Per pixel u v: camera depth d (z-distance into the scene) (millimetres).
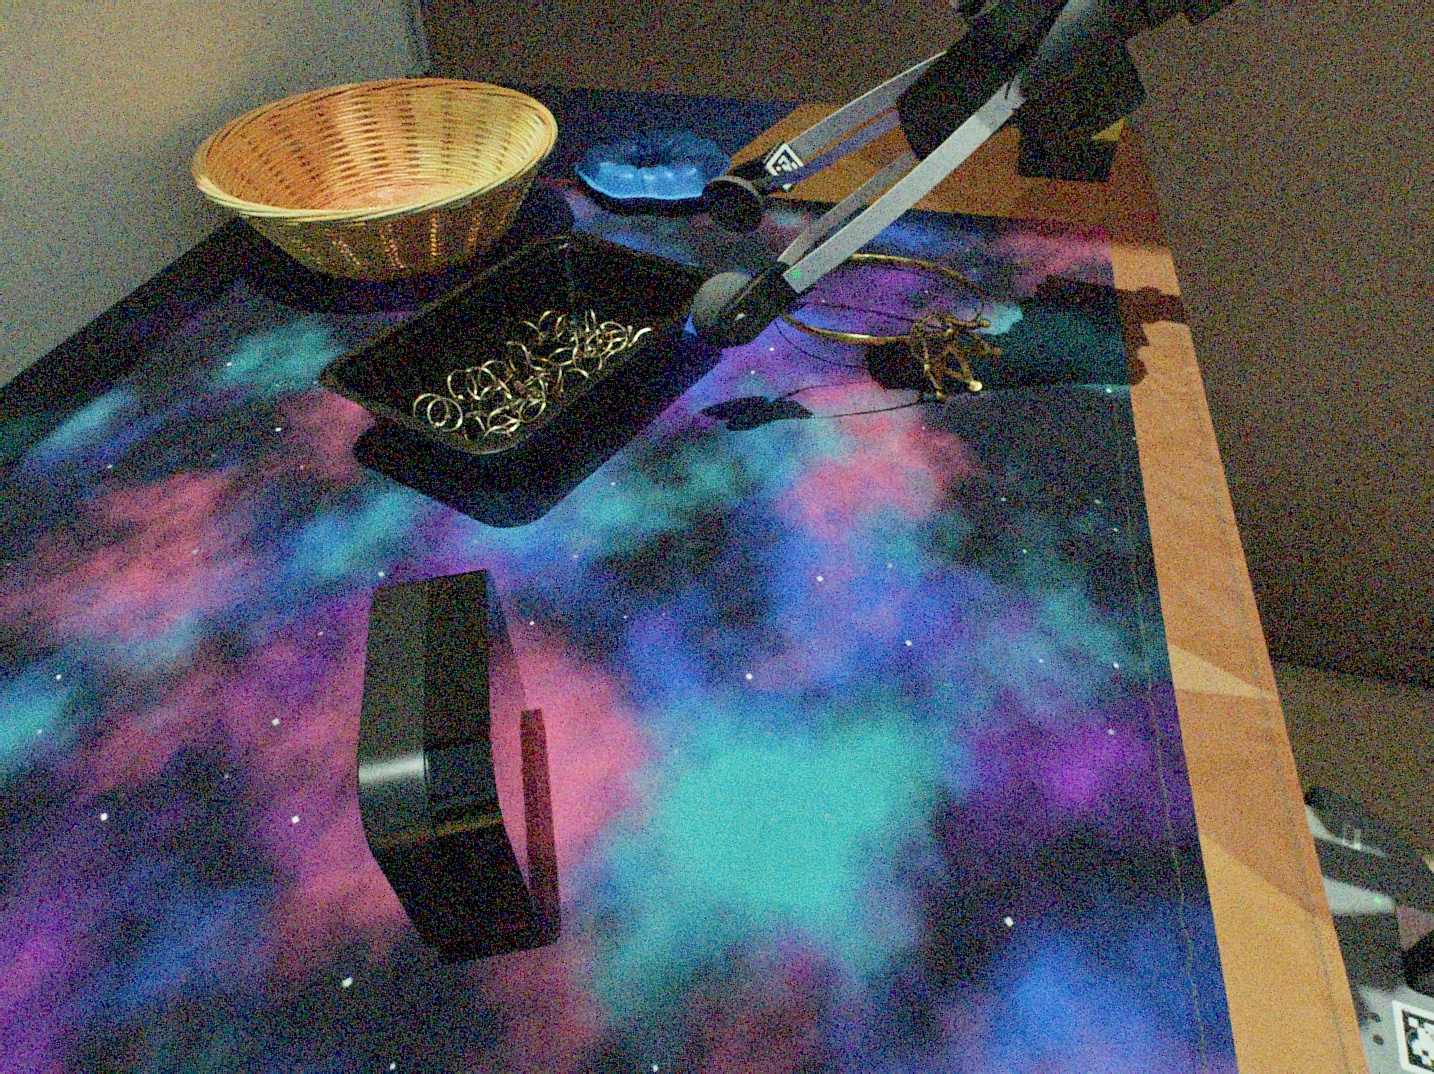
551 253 574
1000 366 551
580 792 350
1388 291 948
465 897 276
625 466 489
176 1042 289
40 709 381
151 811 347
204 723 375
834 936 309
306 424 520
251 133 681
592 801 347
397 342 500
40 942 312
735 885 322
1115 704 375
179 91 648
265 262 661
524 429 433
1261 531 1181
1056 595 418
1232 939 307
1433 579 1162
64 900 322
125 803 349
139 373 561
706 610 415
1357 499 1115
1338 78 838
